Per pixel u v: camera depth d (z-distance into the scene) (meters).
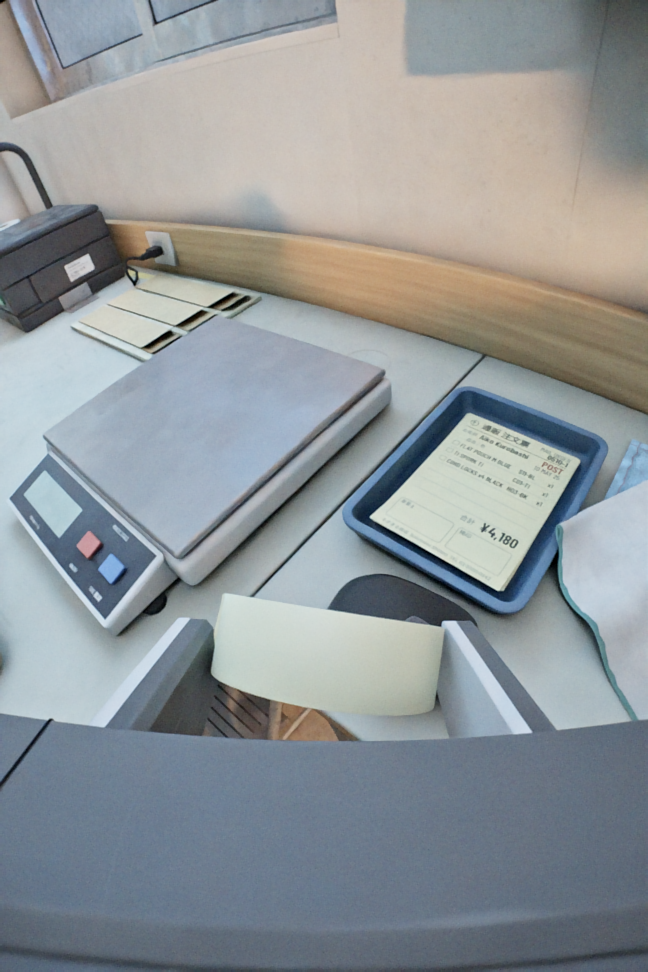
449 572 0.288
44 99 0.824
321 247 0.517
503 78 0.299
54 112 0.688
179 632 0.103
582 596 0.281
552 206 0.348
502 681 0.081
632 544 0.299
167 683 0.081
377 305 0.526
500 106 0.316
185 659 0.092
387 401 0.419
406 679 0.090
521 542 0.310
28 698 0.287
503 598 0.293
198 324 0.588
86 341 0.634
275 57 0.397
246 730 0.802
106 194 0.770
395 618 0.259
